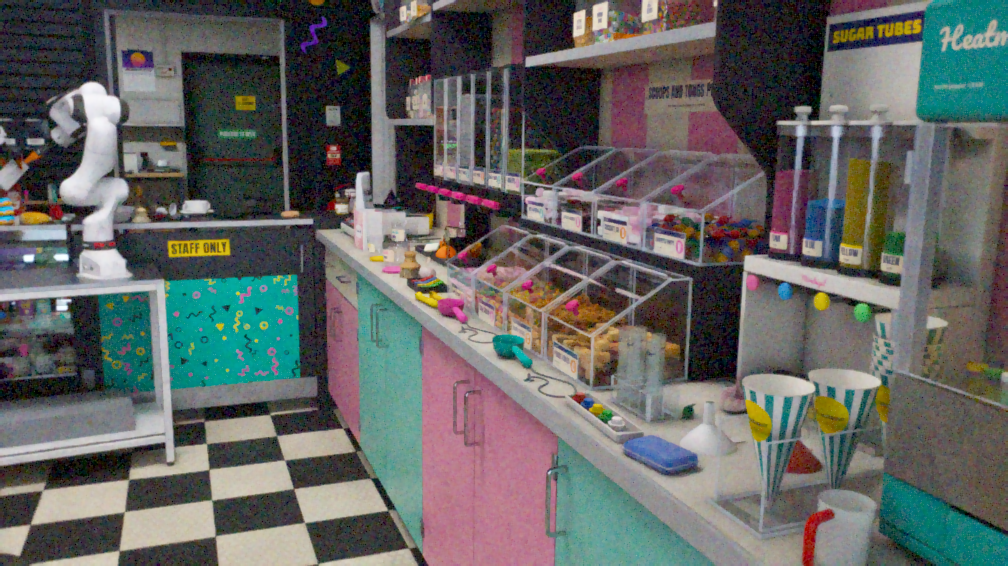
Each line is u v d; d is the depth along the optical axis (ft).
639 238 6.018
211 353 12.841
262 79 30.657
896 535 3.230
